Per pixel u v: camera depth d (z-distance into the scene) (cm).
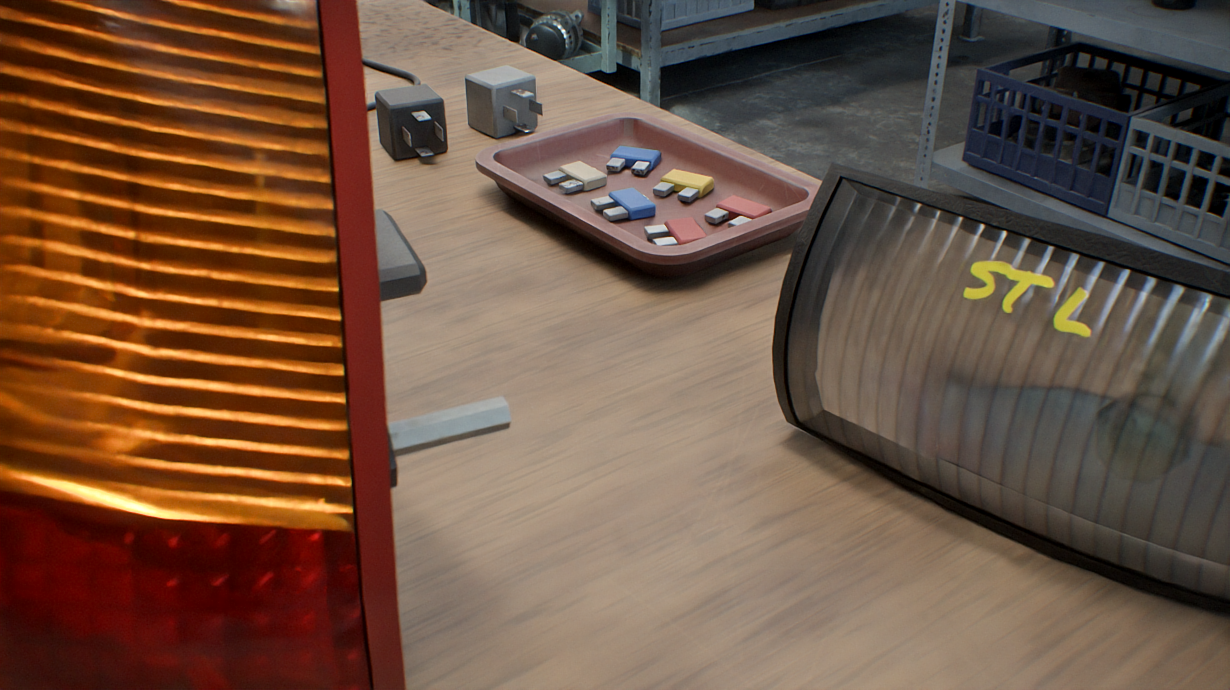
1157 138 230.9
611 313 43.0
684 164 53.6
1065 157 246.3
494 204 51.6
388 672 17.5
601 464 35.0
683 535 32.2
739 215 48.6
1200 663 28.1
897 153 298.7
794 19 338.8
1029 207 244.3
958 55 371.1
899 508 33.2
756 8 349.3
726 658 28.3
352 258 16.8
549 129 59.7
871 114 323.9
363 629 18.0
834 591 30.3
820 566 31.1
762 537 32.1
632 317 42.8
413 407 37.7
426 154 55.3
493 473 34.7
